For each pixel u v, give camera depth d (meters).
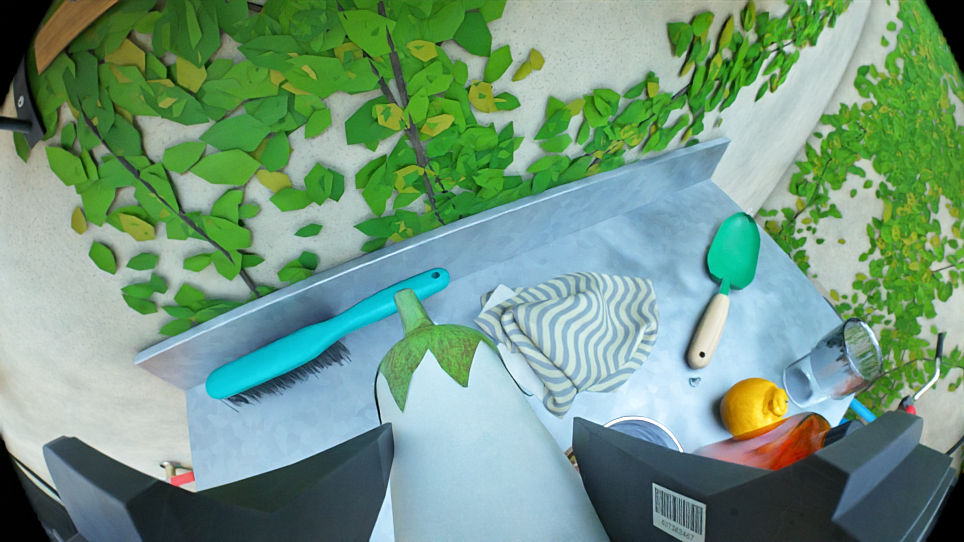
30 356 0.150
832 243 0.785
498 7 0.199
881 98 0.465
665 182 0.480
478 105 0.260
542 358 0.338
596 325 0.353
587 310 0.349
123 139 0.134
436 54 0.210
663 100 0.352
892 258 0.583
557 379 0.327
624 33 0.262
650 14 0.253
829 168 0.715
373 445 0.075
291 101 0.189
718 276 0.419
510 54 0.235
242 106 0.175
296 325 0.338
